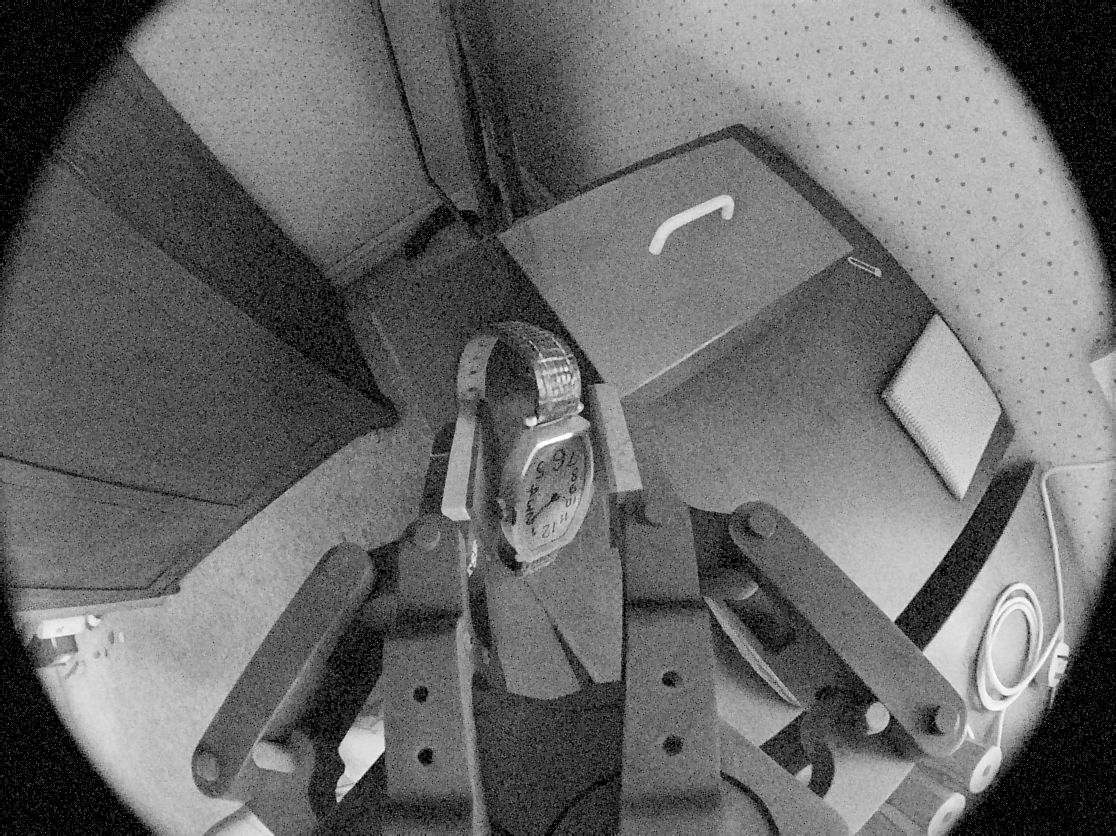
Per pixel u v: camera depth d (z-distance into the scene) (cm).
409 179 108.5
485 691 5.2
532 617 67.5
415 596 6.3
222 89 51.7
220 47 43.4
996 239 22.8
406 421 111.9
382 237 120.1
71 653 90.5
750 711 25.1
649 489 8.1
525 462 8.6
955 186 24.1
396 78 68.4
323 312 95.0
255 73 54.0
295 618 6.0
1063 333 19.3
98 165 22.4
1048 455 25.3
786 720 24.4
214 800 77.2
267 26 46.4
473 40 37.6
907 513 27.9
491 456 10.3
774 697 25.2
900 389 30.0
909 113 23.6
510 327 9.4
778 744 28.5
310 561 102.7
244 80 53.6
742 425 31.8
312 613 6.1
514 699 5.1
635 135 66.6
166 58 36.7
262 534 106.1
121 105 27.3
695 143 41.6
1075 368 19.0
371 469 108.9
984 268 25.9
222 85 51.0
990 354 29.8
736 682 26.0
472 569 7.7
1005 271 23.5
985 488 27.2
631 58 51.5
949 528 26.8
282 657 5.4
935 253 31.1
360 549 7.1
